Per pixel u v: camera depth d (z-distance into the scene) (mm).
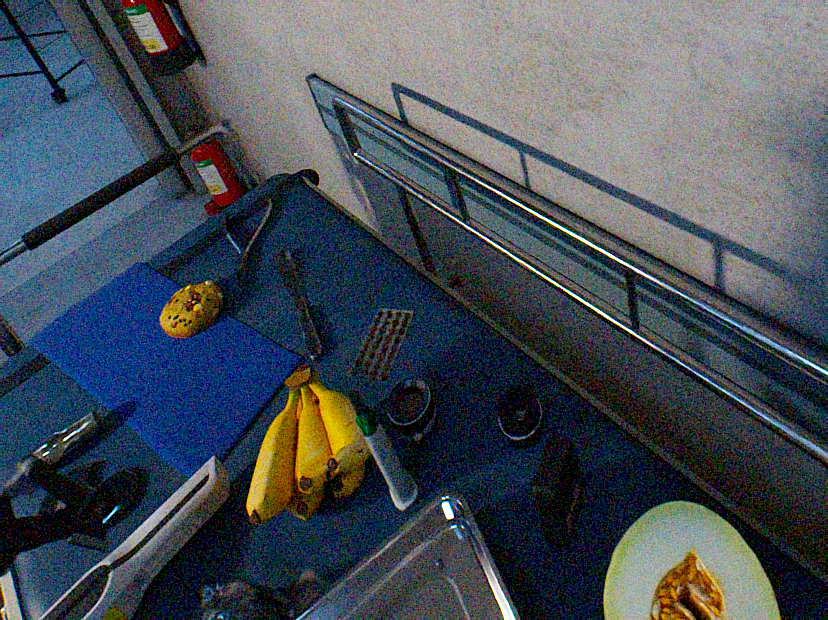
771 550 623
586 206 862
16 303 2062
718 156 642
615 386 1074
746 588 535
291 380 748
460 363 845
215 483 709
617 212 817
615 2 638
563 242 911
